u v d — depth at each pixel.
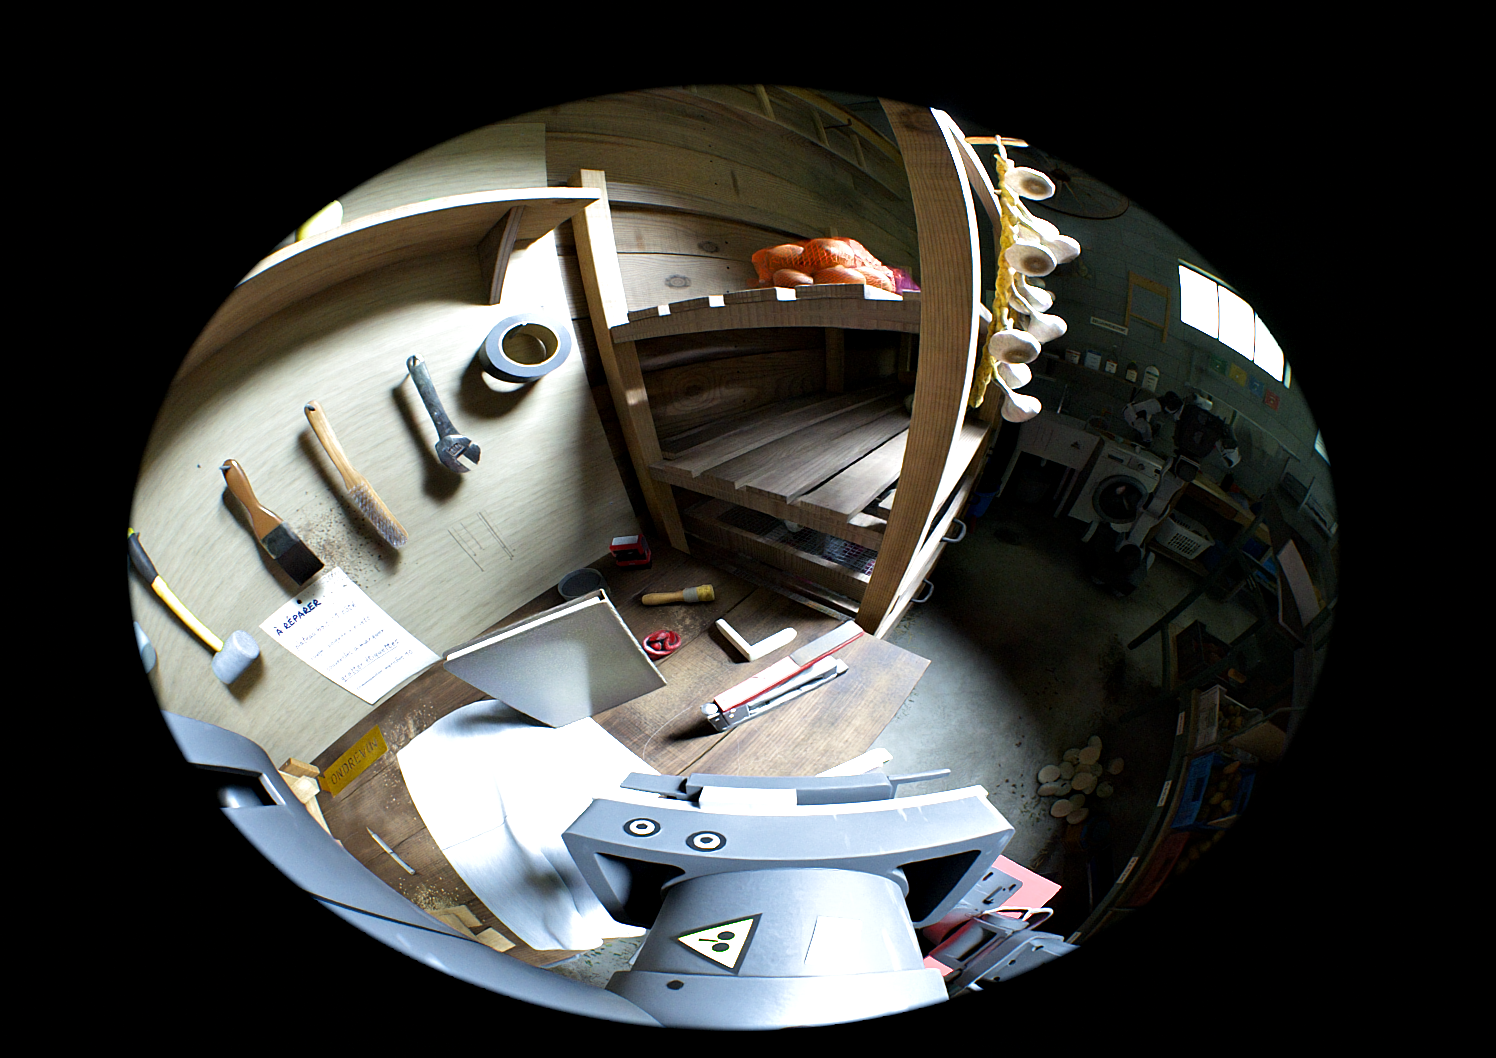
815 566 0.651
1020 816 0.632
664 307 0.343
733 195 0.344
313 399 0.177
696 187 0.289
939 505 0.429
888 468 0.522
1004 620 1.379
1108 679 0.974
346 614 0.323
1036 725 0.928
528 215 0.151
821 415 0.776
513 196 0.098
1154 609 1.185
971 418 0.775
